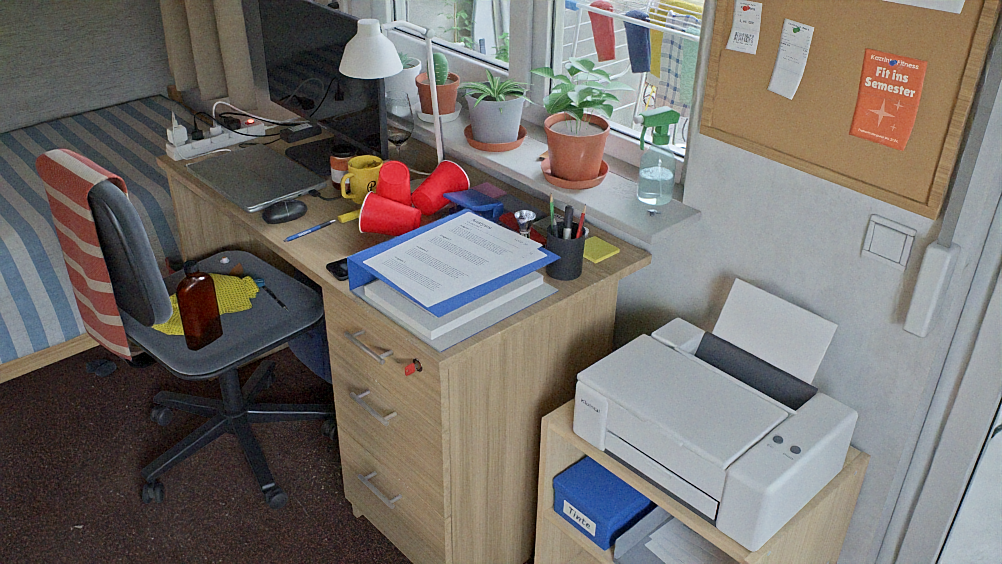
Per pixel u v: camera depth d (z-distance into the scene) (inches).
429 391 67.61
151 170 116.14
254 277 92.49
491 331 67.26
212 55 108.71
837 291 65.51
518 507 80.41
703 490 60.05
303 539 87.25
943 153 55.32
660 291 79.21
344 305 73.35
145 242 72.17
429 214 81.44
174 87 142.94
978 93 53.19
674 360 67.13
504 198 84.78
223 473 94.75
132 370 109.54
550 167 76.76
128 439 98.94
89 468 94.94
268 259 106.72
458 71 92.35
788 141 63.75
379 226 77.89
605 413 64.73
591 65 72.80
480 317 68.67
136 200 108.80
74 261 78.58
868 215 61.51
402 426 73.10
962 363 62.63
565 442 73.00
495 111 79.83
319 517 89.74
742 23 63.12
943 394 64.58
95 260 74.49
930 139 55.96
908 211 59.20
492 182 89.16
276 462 96.33
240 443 93.08
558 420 70.09
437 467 70.99
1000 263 58.18
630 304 82.70
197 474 94.54
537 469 80.00
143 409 103.34
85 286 79.10
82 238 74.21
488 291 66.14
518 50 84.52
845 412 62.23
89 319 81.62
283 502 90.34
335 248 77.51
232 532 87.82
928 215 57.46
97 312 78.23
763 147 65.12
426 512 75.40
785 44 61.19
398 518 80.19
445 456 69.95
